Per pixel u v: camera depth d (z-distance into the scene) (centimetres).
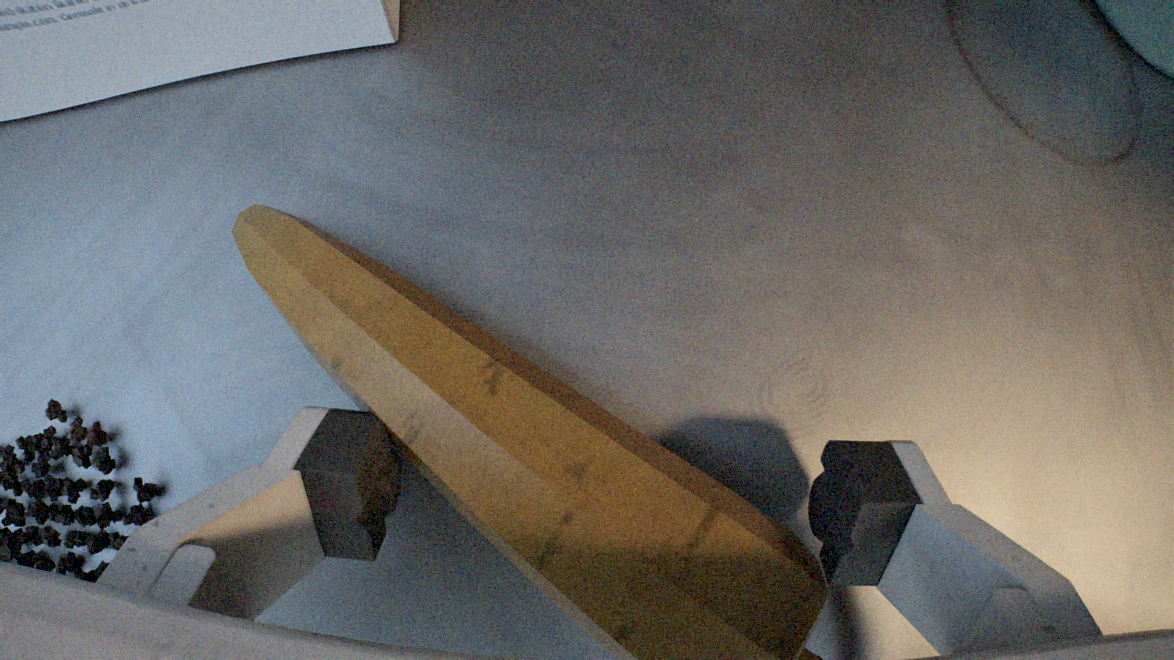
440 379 9.1
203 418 11.0
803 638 8.1
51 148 11.7
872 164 12.9
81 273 11.3
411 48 12.7
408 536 10.9
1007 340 12.4
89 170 11.7
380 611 10.6
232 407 11.0
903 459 9.1
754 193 12.6
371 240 11.8
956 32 13.9
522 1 13.1
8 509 9.5
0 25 9.0
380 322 9.4
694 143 12.7
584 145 12.5
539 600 10.8
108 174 11.7
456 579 10.8
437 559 10.8
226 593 6.7
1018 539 11.6
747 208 12.5
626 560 8.3
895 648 11.1
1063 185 13.3
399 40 12.7
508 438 8.8
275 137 12.1
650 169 12.5
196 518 7.0
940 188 13.0
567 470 8.7
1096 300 12.8
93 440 10.2
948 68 13.7
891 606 11.2
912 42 13.7
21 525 9.8
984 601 7.2
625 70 12.9
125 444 10.7
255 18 10.8
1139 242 13.3
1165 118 14.2
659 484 8.7
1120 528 11.8
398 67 12.6
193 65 11.7
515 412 9.0
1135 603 11.5
